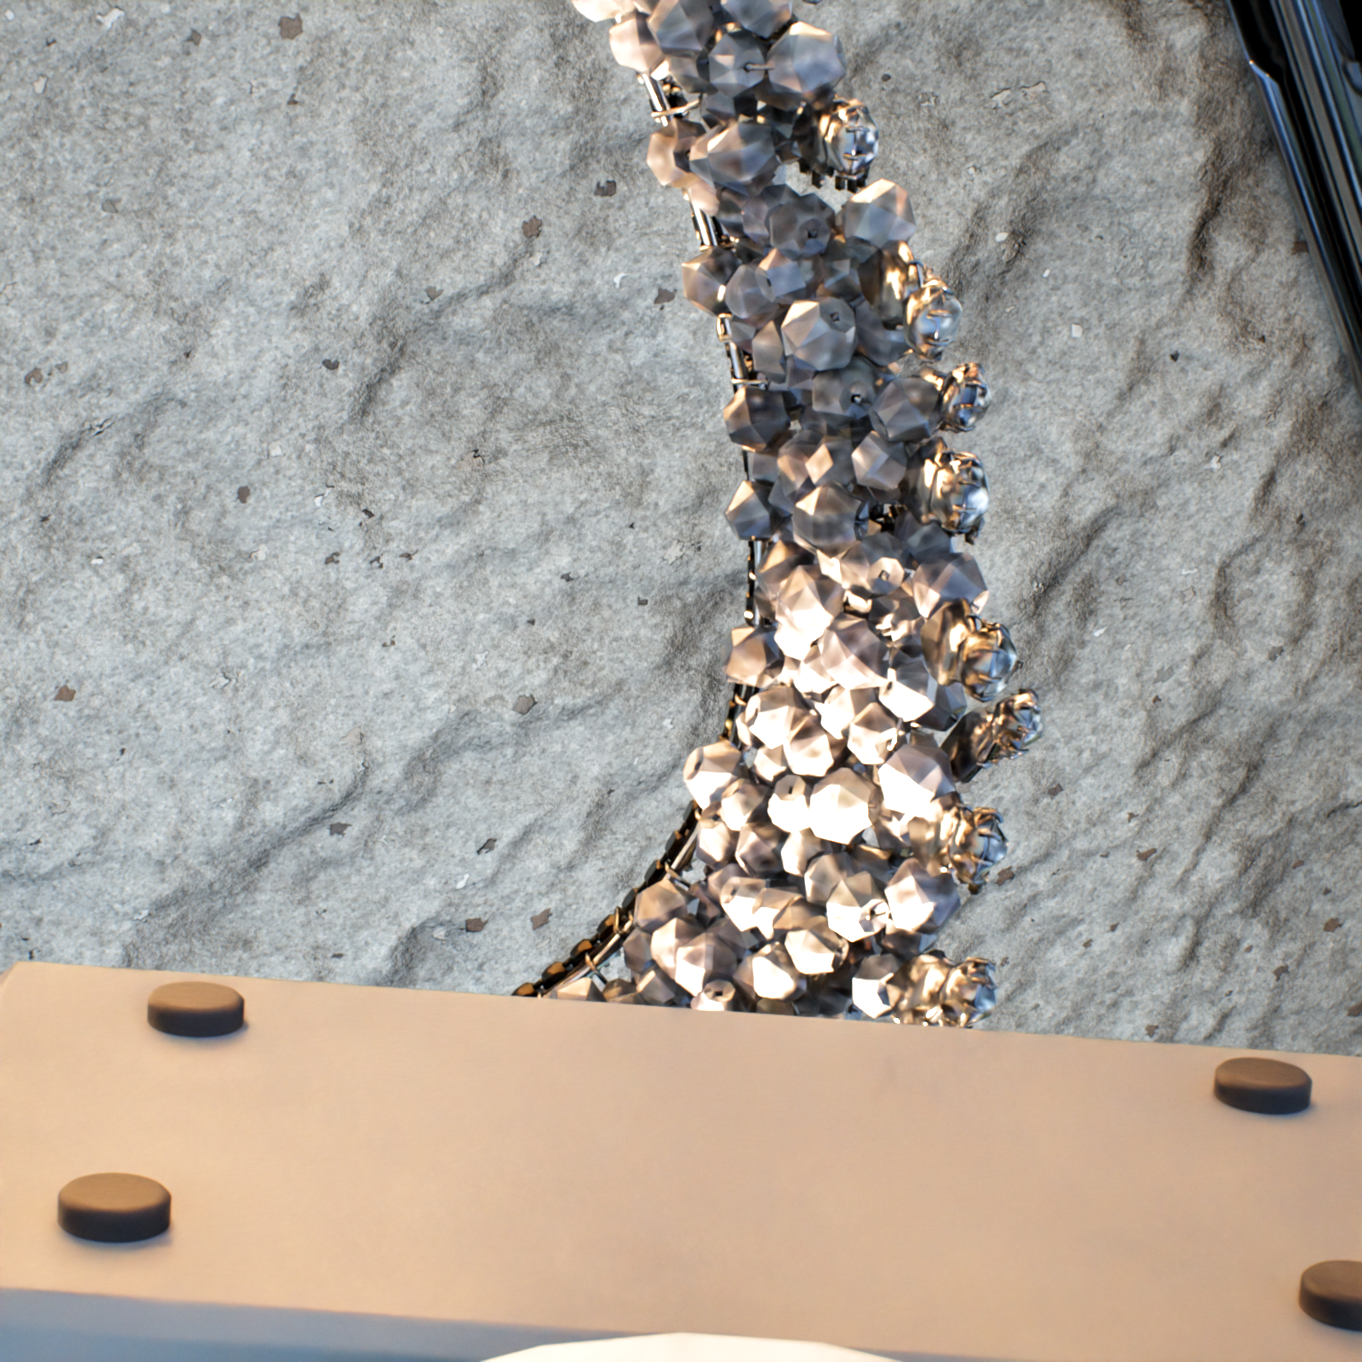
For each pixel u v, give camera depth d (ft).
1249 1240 0.697
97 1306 0.632
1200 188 5.529
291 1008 0.787
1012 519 5.817
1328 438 6.008
